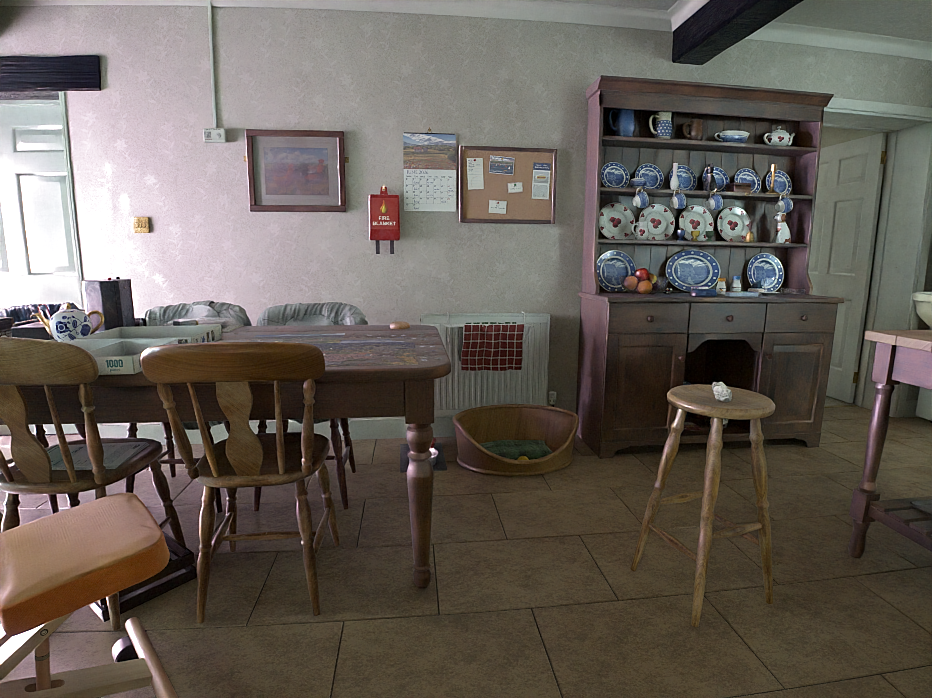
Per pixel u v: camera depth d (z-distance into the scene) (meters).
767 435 2.853
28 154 2.724
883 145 3.458
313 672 1.301
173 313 2.340
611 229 2.937
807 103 2.781
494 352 2.691
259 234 2.777
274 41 2.609
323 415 1.504
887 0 2.492
